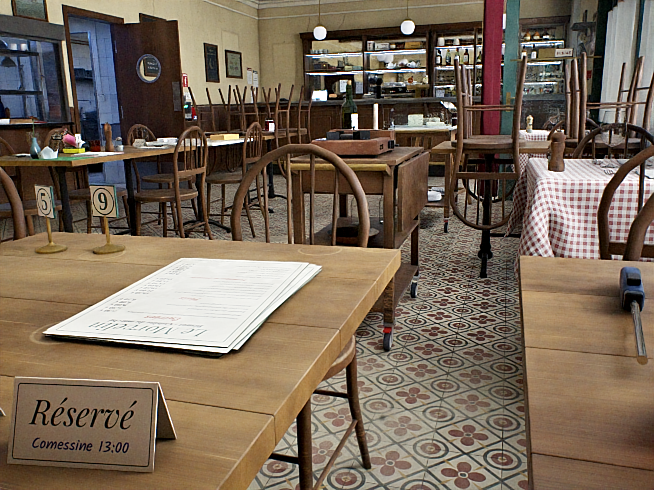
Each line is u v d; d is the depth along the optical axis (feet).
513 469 5.103
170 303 2.148
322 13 34.299
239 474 1.213
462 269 11.411
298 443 3.814
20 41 26.996
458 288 10.223
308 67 35.155
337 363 3.892
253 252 2.995
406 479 4.999
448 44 32.086
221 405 1.440
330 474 5.091
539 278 2.434
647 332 1.837
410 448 5.452
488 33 18.102
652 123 10.833
